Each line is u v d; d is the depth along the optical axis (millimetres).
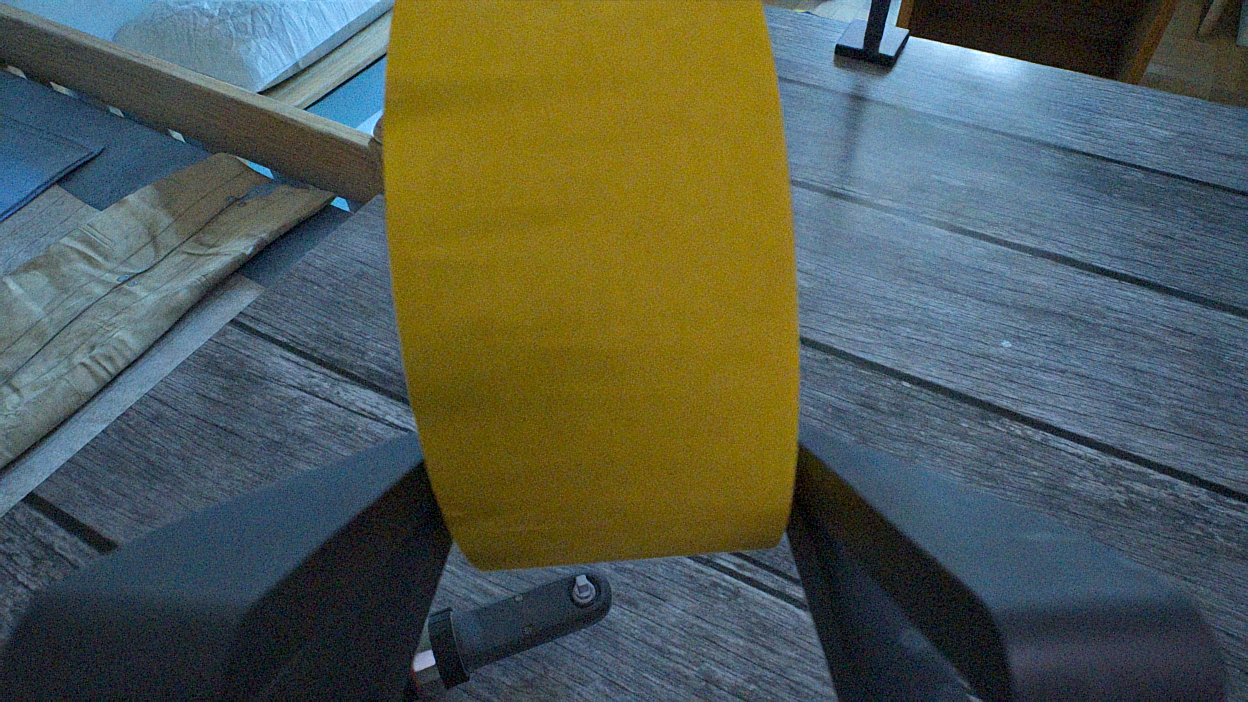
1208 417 499
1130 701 69
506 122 99
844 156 686
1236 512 456
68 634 68
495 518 113
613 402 102
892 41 790
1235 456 480
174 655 67
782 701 393
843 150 692
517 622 395
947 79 764
